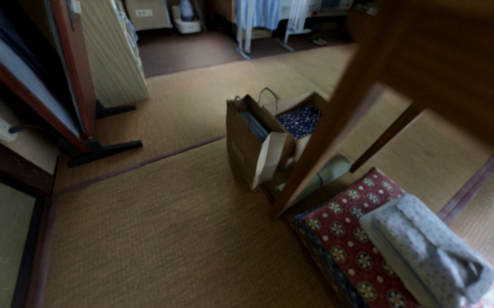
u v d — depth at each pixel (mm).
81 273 523
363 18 1916
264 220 668
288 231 645
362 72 196
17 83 481
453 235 415
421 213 446
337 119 249
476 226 688
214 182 762
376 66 180
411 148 968
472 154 966
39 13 651
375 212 463
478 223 697
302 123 784
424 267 369
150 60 1485
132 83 1014
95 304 479
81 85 592
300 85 1342
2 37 458
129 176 754
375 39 173
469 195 783
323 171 726
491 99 118
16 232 516
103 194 694
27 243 536
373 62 182
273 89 1280
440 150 972
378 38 170
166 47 1682
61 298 480
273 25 1852
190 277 538
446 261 366
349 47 1999
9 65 464
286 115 821
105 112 966
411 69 154
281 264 575
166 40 1804
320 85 1362
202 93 1198
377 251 457
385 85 178
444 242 395
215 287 525
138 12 1625
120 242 587
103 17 752
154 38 1829
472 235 663
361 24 1956
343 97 229
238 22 1683
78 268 530
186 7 1765
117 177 747
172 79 1296
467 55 122
